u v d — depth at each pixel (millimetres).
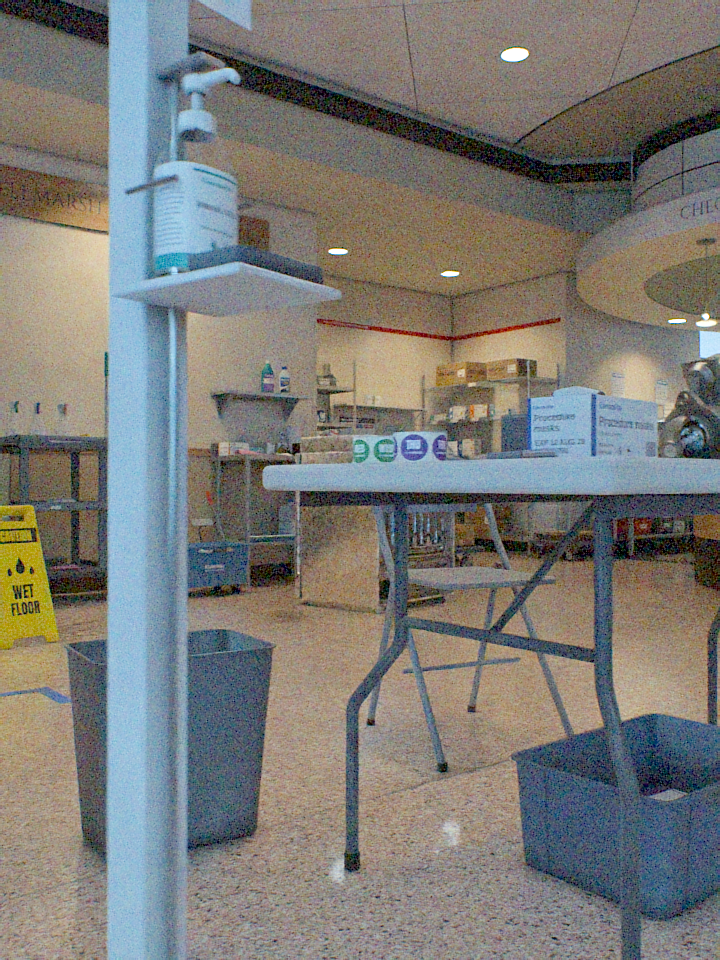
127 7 770
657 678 3234
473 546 7085
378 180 6180
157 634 764
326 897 1526
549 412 1204
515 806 1955
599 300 8093
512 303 9349
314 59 5574
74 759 2287
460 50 5457
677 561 8033
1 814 1908
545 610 4953
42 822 1863
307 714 2731
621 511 1097
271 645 1804
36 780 2125
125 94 771
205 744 1728
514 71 5736
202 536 6323
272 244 6701
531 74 5778
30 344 5593
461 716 2708
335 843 1755
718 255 6540
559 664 3482
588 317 9020
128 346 766
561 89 5999
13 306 5530
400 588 1605
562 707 2417
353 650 3772
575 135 6783
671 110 6327
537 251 8078
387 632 2527
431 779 2133
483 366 9403
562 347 8828
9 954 1342
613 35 5274
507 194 6976
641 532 8710
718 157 6340
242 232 6515
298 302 748
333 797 2011
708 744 1870
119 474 773
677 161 6600
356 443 1587
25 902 1508
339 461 4979
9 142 5491
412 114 6354
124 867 765
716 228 5800
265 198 6572
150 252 759
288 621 4555
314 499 1620
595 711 2767
